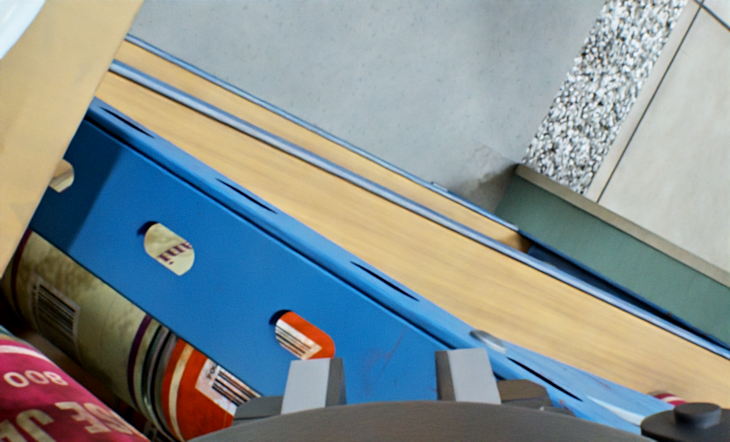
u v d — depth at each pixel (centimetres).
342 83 154.9
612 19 180.2
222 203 41.5
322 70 152.4
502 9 166.6
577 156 185.9
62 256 70.7
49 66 31.9
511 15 168.0
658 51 188.8
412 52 159.9
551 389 36.1
